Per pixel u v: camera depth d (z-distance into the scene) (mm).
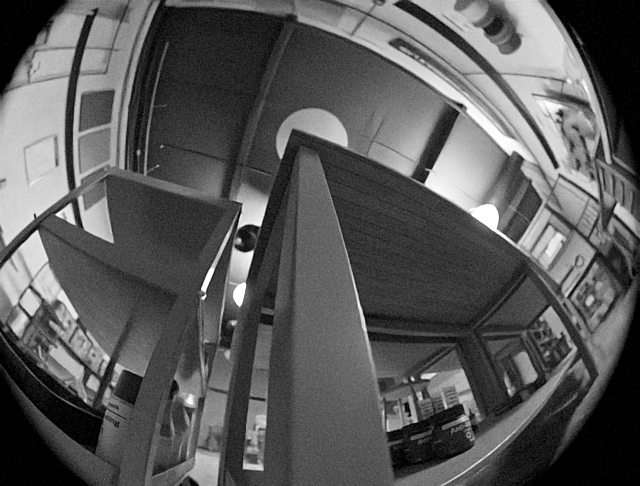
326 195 289
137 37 1802
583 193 1435
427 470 135
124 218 571
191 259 667
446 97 2849
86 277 302
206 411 5257
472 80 1915
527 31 450
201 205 562
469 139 3556
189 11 2090
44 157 1187
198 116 3332
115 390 165
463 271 822
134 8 1242
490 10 516
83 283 314
